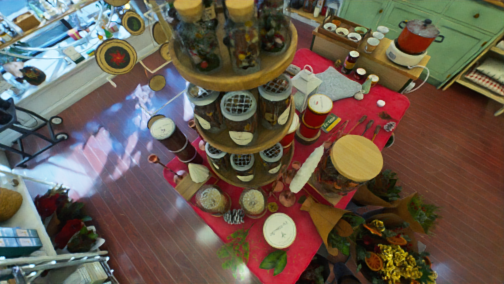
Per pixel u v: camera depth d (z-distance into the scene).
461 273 1.188
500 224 1.308
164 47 0.492
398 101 0.995
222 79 0.303
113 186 1.613
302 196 0.743
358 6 1.930
